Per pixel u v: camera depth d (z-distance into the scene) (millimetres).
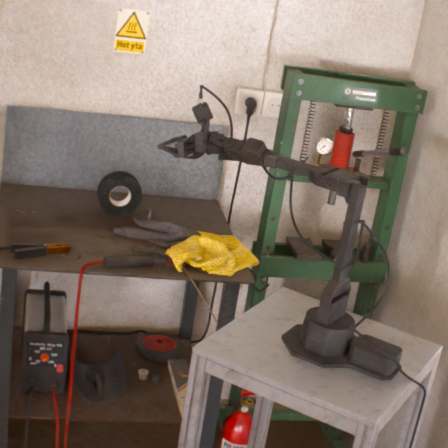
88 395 2841
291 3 3029
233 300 2691
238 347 2292
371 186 2998
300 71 2846
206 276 2620
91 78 2978
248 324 2414
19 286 3193
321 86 2803
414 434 2309
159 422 2806
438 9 3015
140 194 2902
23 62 2908
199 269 2655
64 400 2818
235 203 3255
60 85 2963
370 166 3316
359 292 3200
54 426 3181
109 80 2993
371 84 2836
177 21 2970
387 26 3131
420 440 2905
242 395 2894
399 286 3166
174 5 2948
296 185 3281
